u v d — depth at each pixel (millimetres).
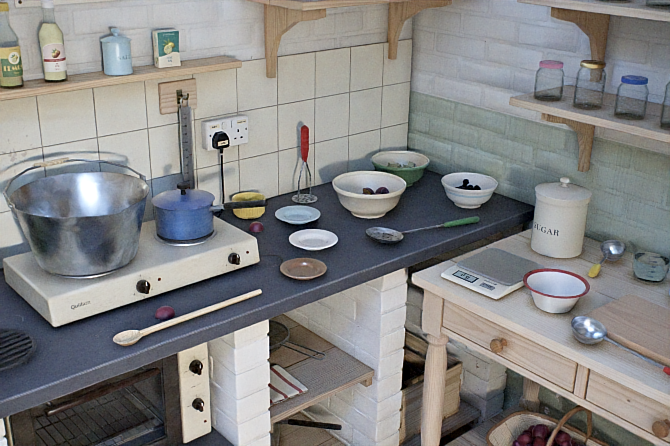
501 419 2696
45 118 2103
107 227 1847
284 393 2283
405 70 2913
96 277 1926
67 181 2079
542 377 2023
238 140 2479
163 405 2020
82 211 2102
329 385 2346
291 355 2494
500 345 2056
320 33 2625
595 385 1900
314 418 2757
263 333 2064
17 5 1982
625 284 2215
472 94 2746
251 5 2424
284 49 2554
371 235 2365
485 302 2103
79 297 1866
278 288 2069
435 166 2956
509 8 2553
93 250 1871
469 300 2112
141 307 1962
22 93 1955
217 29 2372
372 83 2825
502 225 2537
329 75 2688
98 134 2212
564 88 2400
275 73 2514
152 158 2344
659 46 2210
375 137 2914
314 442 2647
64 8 2066
